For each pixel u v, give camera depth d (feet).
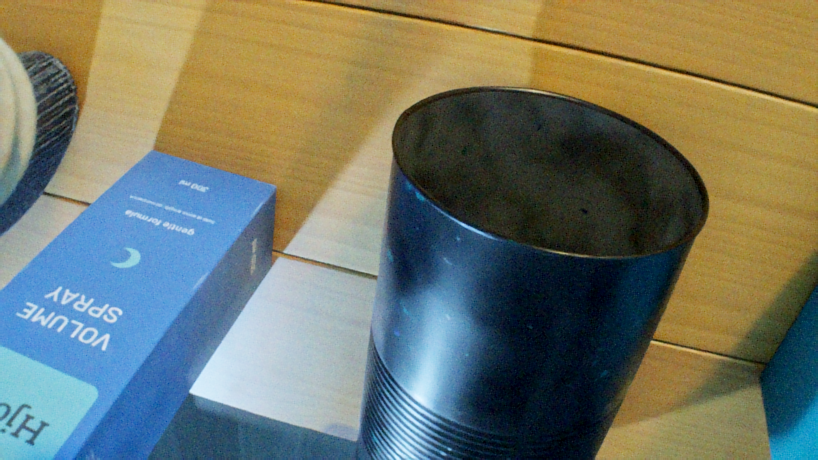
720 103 0.822
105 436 0.685
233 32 0.928
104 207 0.930
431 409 0.756
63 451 0.623
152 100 1.017
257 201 1.003
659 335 1.024
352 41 0.896
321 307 1.153
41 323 0.742
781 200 0.866
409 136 0.797
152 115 1.032
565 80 0.857
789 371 0.916
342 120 0.961
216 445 5.840
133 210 0.935
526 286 0.625
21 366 0.689
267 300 1.175
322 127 0.974
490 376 0.693
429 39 0.871
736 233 0.907
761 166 0.849
